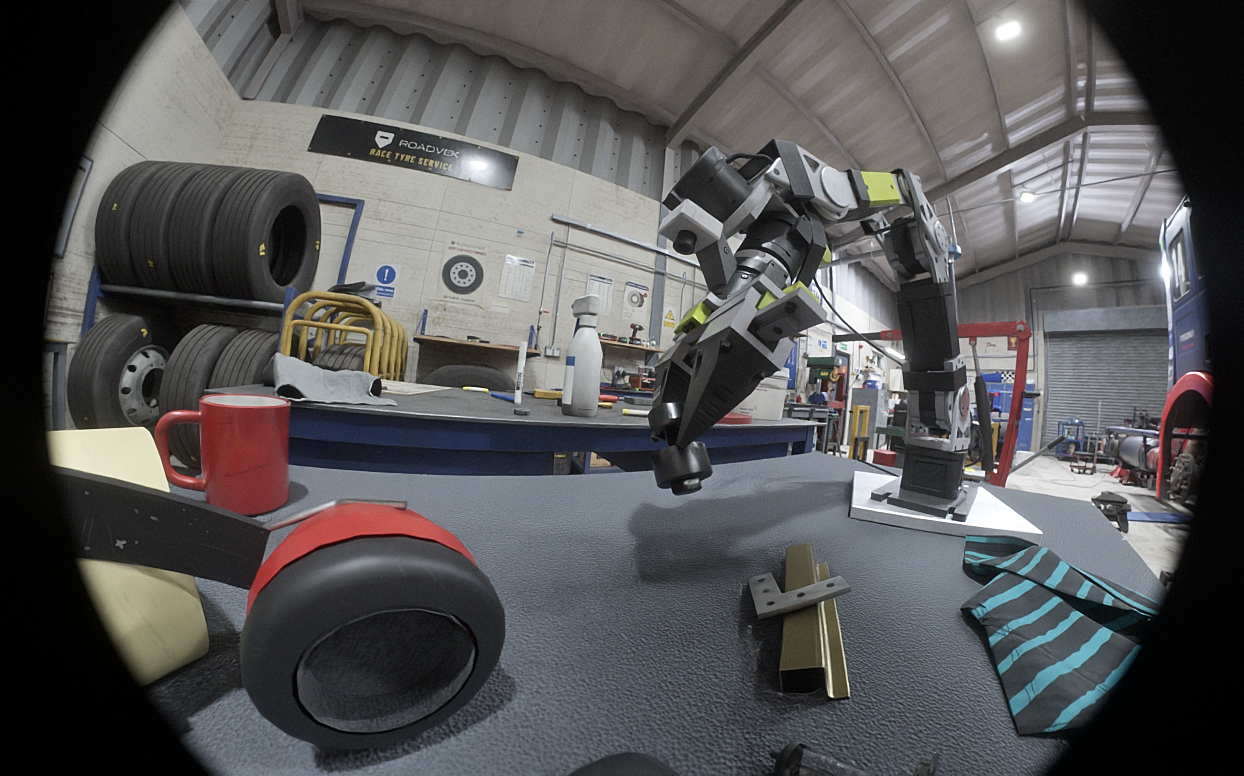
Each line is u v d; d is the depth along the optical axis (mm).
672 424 209
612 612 174
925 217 303
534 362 2964
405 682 74
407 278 2382
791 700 103
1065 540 179
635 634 155
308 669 52
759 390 895
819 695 103
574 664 128
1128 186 1878
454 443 444
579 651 138
